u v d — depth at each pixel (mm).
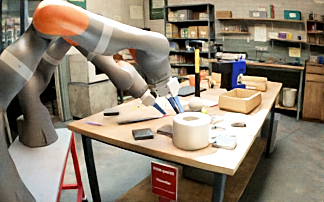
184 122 964
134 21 4966
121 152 2731
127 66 1221
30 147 1307
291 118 3506
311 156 2265
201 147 965
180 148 980
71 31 743
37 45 759
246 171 1813
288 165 2173
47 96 5105
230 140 977
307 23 3389
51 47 1211
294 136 2837
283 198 1681
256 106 1488
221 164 831
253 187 1909
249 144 983
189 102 1429
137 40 854
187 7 4593
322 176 1853
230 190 1590
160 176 957
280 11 3630
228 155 893
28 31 760
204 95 1825
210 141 1029
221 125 1206
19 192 722
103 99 3757
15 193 702
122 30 848
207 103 1579
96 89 3612
